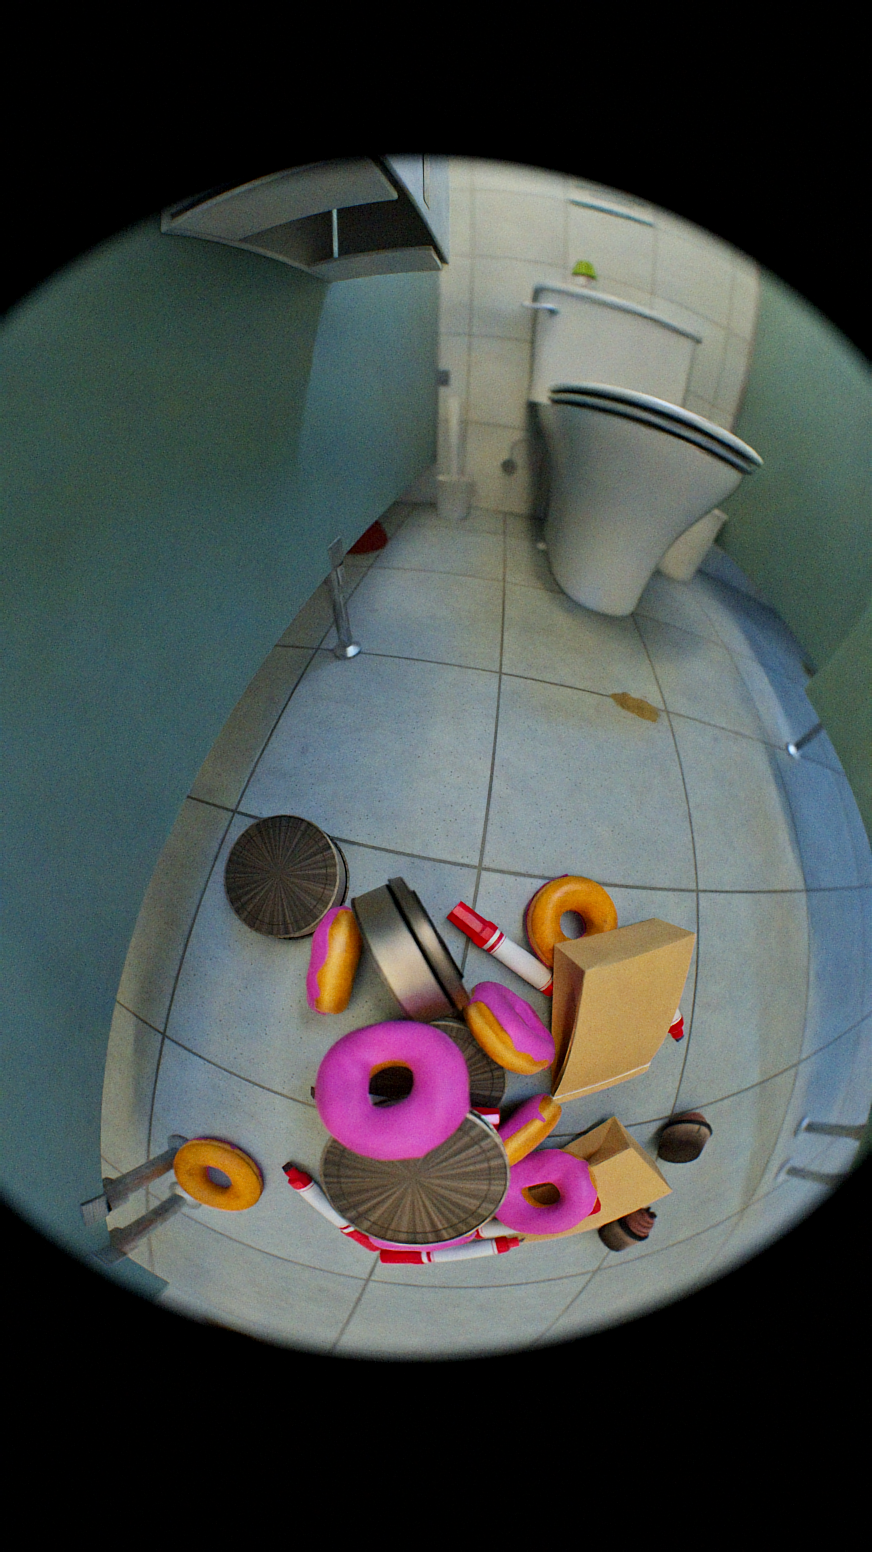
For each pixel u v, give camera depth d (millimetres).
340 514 367
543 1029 223
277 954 304
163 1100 186
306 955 305
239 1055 239
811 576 316
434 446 763
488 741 444
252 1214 107
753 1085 149
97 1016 117
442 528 834
